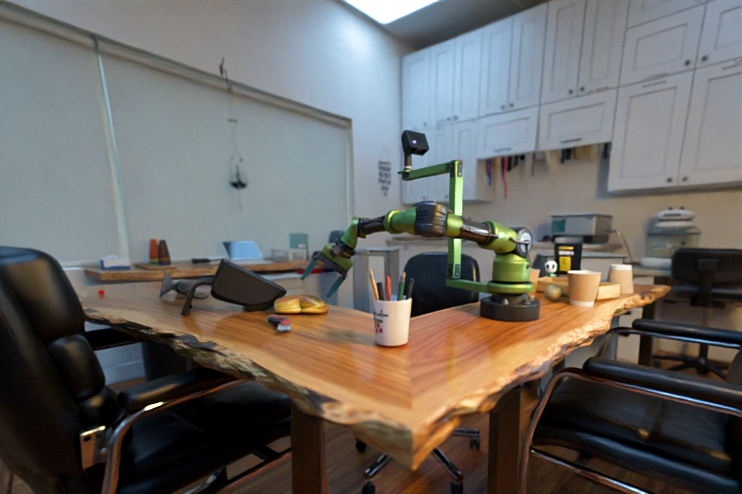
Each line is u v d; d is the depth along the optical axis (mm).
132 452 941
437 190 4312
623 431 1085
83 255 2587
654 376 938
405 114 4454
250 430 1123
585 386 1304
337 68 3791
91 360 832
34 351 748
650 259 3056
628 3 3080
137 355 2779
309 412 618
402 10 3835
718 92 2825
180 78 2896
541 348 848
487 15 3931
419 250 4253
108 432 816
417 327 1019
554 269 1749
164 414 1102
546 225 4008
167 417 1088
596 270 2307
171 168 2893
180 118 2912
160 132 2828
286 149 3550
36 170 2411
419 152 1435
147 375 2546
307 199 3762
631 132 3142
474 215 4503
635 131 3126
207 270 2711
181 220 2968
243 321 1076
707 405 893
